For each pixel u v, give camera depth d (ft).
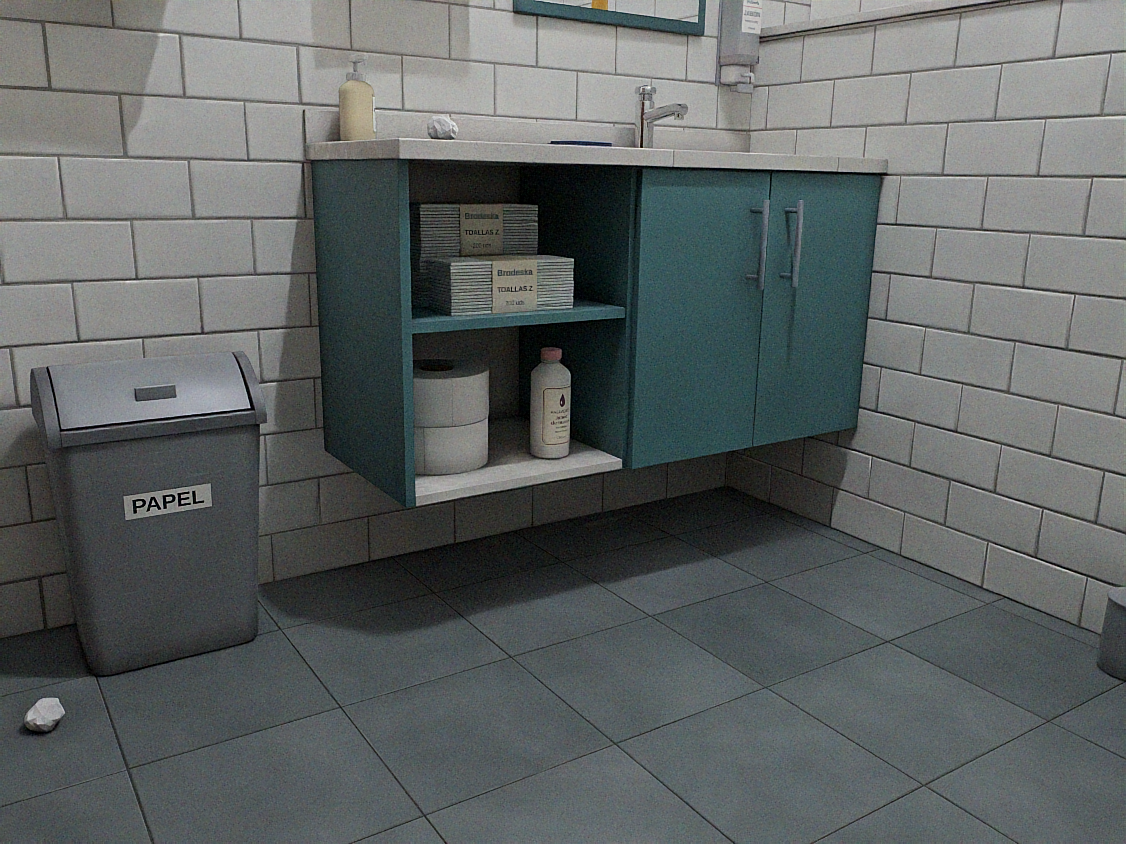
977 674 5.246
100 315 5.333
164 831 3.873
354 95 5.512
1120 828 4.005
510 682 5.069
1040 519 5.965
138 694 4.881
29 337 5.163
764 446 7.933
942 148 6.223
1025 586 6.099
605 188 5.752
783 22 7.615
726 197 5.879
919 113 6.329
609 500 7.683
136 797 4.086
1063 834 3.961
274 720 4.674
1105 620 5.297
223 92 5.436
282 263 5.829
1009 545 6.160
